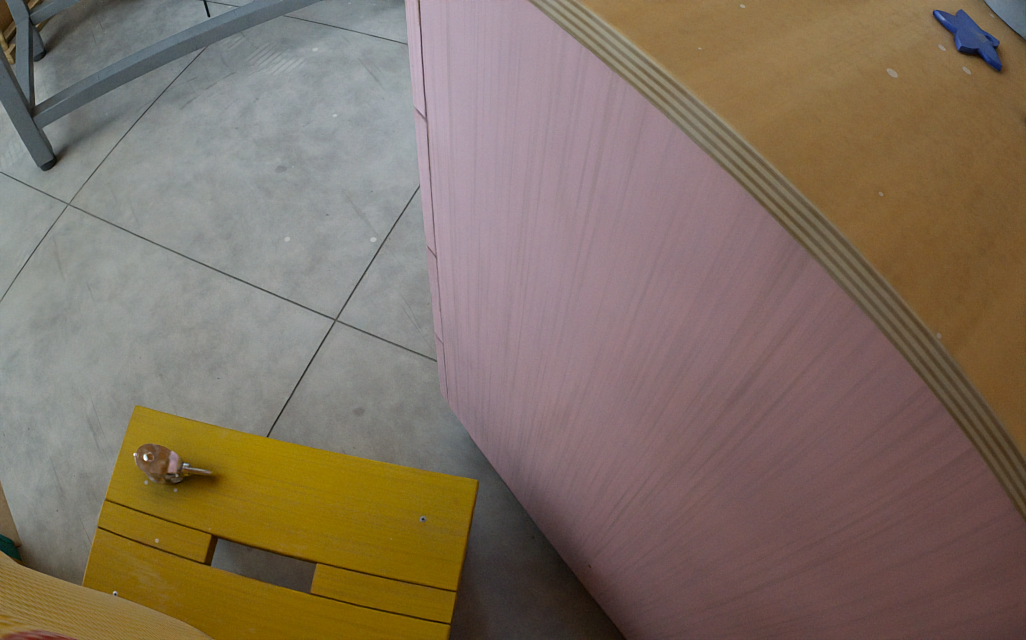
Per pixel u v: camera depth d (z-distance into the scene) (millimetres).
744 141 224
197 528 640
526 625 829
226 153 1193
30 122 1064
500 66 348
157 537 631
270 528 646
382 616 610
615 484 525
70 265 1067
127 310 1029
